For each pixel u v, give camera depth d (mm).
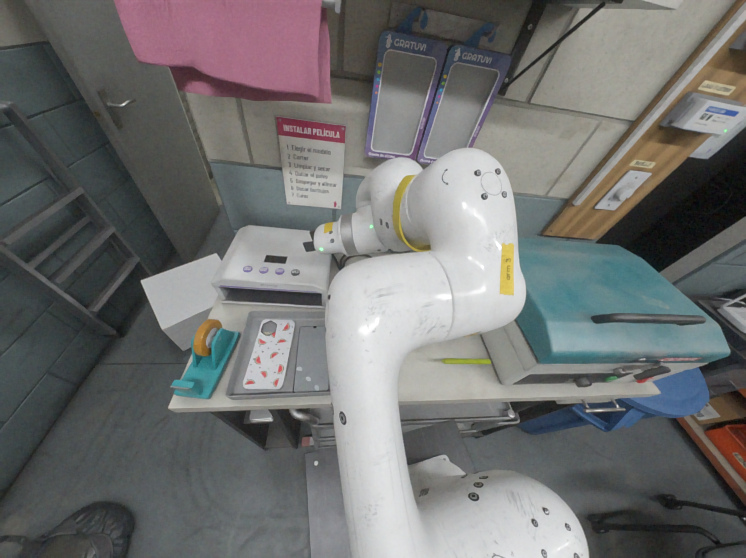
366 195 372
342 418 155
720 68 481
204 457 1118
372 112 470
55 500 968
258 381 480
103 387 1242
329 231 427
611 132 573
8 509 936
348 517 157
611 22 431
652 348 462
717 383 1122
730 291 1156
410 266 177
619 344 454
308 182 615
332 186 627
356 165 593
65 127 1110
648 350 460
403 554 135
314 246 434
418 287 168
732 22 425
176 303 1338
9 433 964
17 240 961
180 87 345
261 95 350
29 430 1029
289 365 522
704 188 1014
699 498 1291
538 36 439
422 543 148
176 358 1384
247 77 320
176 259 1854
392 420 150
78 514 902
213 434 1178
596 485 1264
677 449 1444
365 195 374
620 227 1175
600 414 976
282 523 1014
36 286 997
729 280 1083
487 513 176
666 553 1124
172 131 1585
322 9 295
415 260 184
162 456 1100
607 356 449
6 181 921
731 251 938
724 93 514
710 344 487
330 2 280
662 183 1005
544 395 562
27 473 1006
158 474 1059
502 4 406
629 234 1215
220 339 480
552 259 576
